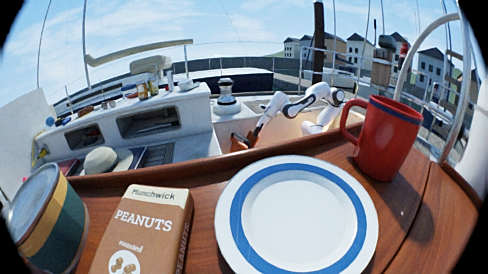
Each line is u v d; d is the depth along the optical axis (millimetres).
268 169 143
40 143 371
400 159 93
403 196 86
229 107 1110
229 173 158
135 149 609
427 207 53
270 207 112
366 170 130
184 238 80
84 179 106
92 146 631
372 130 120
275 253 75
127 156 543
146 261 52
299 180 137
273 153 173
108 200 106
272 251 77
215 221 90
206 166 151
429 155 426
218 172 160
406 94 297
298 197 119
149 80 729
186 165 145
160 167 139
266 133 1202
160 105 706
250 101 1420
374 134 117
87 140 685
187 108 765
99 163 393
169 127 863
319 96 886
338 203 104
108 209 96
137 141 743
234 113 1131
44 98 438
